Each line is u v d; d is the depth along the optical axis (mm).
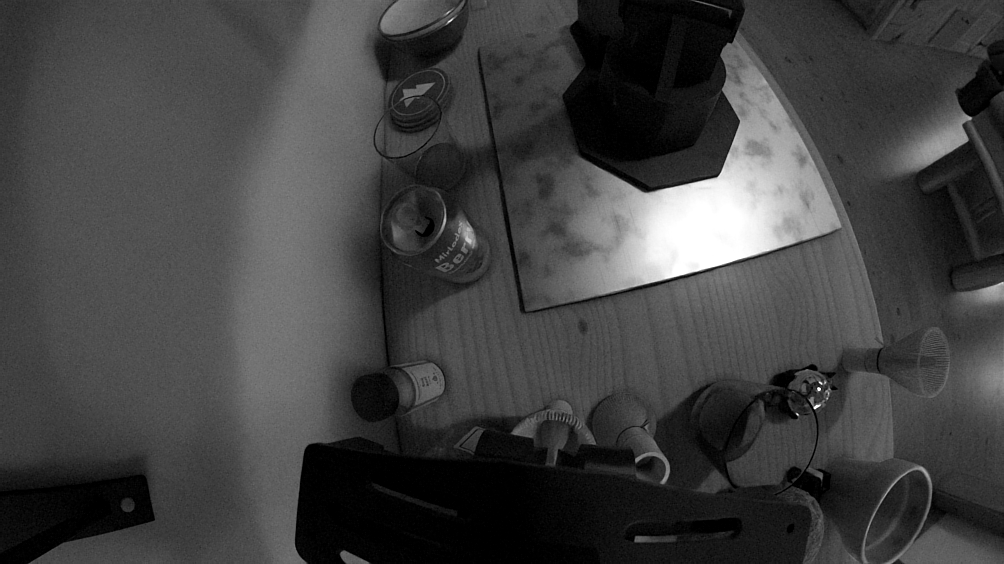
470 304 311
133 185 92
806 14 1297
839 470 155
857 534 90
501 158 338
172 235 116
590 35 332
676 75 231
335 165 295
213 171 150
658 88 222
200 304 129
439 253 213
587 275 283
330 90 297
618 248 283
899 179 901
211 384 121
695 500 51
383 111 426
